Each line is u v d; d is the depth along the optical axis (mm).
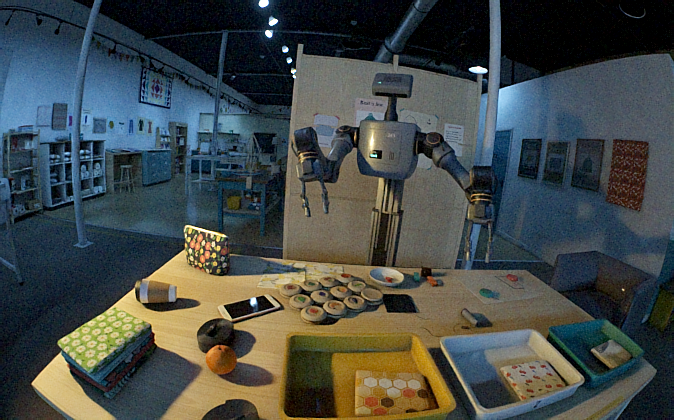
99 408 268
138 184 6160
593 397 340
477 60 4982
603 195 2459
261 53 7715
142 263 2333
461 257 3488
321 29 5808
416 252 2646
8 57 1451
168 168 7245
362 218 2545
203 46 6867
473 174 718
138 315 541
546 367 452
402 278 892
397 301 767
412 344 556
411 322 676
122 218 3558
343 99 2301
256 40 6606
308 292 777
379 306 747
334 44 6746
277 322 627
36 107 2723
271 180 3644
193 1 4178
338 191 2480
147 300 578
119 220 3448
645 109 1666
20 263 1577
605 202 2423
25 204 2735
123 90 5302
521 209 4177
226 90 12356
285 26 5698
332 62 2223
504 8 3531
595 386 366
